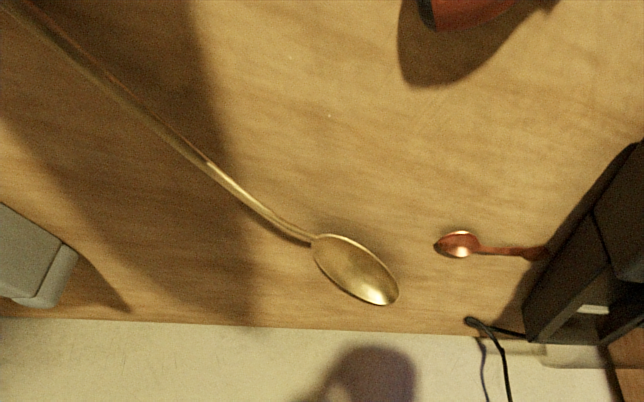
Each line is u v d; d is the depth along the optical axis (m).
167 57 0.105
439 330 0.338
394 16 0.102
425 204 0.175
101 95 0.113
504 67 0.118
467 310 0.301
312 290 0.243
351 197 0.166
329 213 0.174
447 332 0.345
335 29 0.103
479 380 0.369
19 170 0.135
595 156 0.157
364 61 0.112
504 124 0.138
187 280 0.216
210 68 0.109
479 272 0.243
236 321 0.276
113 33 0.099
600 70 0.122
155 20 0.097
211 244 0.187
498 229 0.200
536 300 0.257
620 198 0.158
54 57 0.102
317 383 0.309
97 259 0.189
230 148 0.135
